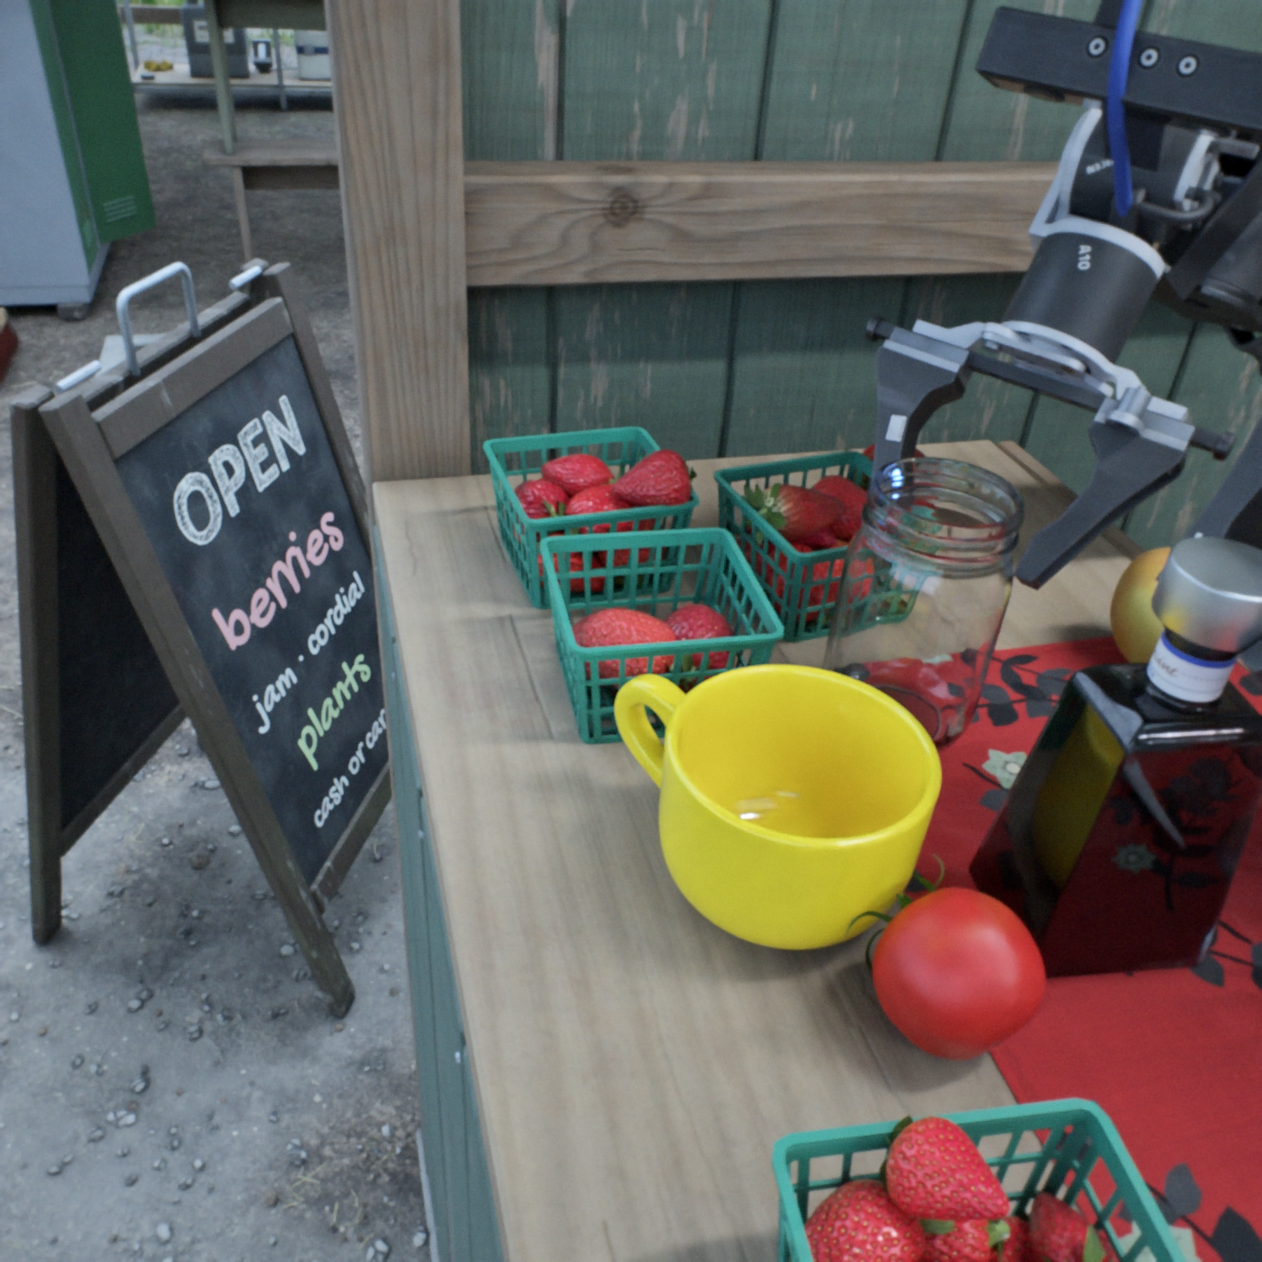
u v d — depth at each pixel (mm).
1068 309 504
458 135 653
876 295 863
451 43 624
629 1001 432
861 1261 303
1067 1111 335
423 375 730
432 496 749
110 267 3747
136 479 1114
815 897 411
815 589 628
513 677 593
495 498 689
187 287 1230
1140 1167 388
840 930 426
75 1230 1216
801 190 751
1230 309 562
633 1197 370
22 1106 1328
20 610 1161
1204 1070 422
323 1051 1413
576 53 709
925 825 421
